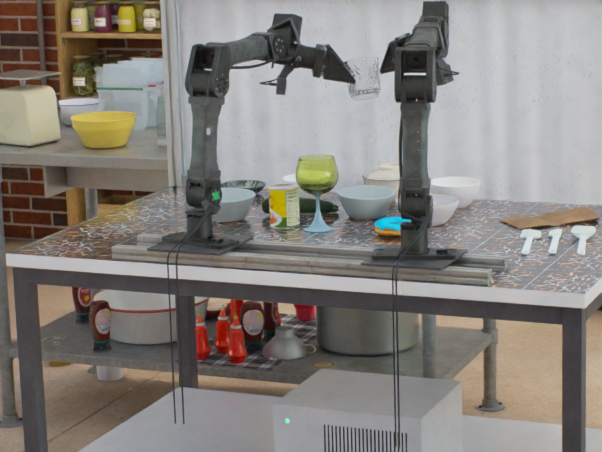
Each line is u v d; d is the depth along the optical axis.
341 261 3.996
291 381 5.234
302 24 4.888
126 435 4.795
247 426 4.839
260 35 4.304
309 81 4.913
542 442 4.639
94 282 4.248
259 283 4.065
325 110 4.912
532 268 4.004
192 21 5.021
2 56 8.162
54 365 6.274
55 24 8.021
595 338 6.416
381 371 5.229
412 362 5.310
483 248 4.214
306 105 4.936
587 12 4.576
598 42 4.581
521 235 4.313
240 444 4.695
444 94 4.780
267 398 5.078
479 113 4.747
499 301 3.847
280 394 5.876
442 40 4.119
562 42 4.611
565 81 4.629
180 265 4.136
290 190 4.479
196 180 4.166
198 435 4.777
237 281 4.086
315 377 4.593
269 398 5.077
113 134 5.348
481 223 4.488
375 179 4.717
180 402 5.066
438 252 3.973
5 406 5.636
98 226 4.591
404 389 4.470
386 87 4.834
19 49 8.120
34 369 4.371
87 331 5.762
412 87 3.942
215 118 4.161
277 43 4.316
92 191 6.051
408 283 3.921
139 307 5.861
